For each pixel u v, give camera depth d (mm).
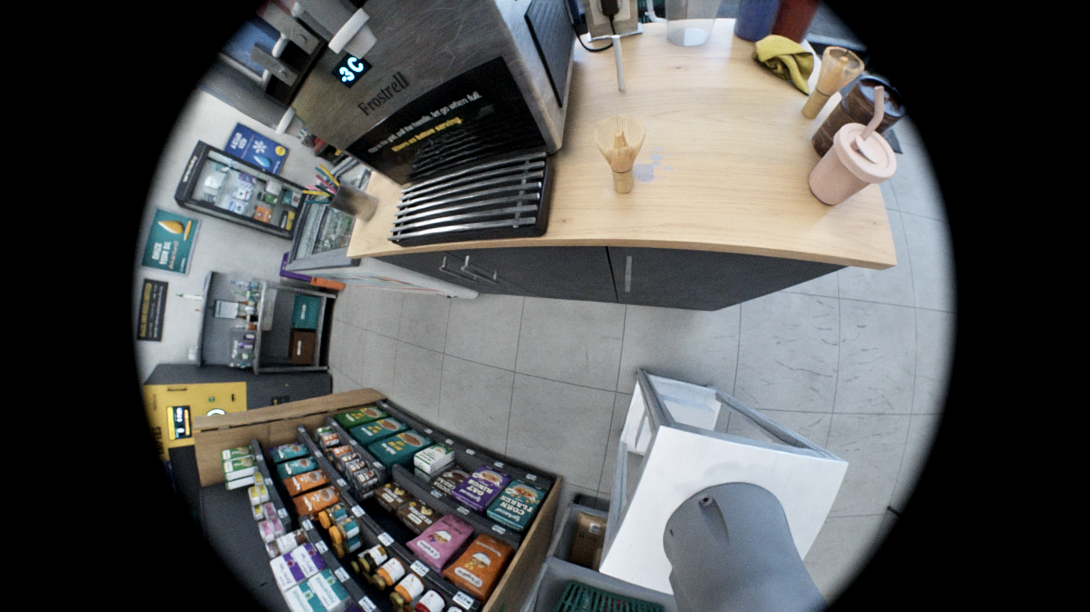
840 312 706
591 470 1069
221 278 1346
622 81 308
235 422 667
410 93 214
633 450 896
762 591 115
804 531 205
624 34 341
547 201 331
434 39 149
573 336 1212
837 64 112
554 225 337
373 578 411
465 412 1397
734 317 928
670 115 290
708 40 273
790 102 213
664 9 702
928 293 458
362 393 1633
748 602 114
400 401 1647
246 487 597
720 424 881
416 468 1065
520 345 1316
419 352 1618
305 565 350
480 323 1439
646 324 1084
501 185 383
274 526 420
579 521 893
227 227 1336
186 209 925
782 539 165
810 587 94
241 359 1423
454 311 1534
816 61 187
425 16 124
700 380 951
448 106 239
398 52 157
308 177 2076
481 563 561
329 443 990
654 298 793
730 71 255
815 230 198
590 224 317
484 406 1351
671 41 302
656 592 456
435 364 1541
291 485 616
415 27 133
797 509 222
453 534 662
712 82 267
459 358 1466
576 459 1106
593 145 333
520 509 835
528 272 661
